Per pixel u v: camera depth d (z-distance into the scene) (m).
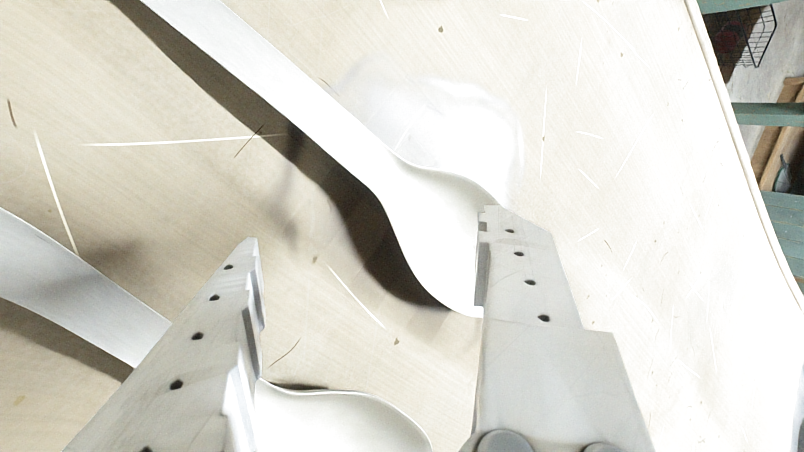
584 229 0.227
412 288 0.166
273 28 0.127
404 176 0.145
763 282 0.407
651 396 0.296
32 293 0.095
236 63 0.113
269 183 0.131
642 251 0.266
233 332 0.073
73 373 0.108
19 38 0.096
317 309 0.144
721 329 0.359
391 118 0.153
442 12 0.161
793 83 3.047
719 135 0.317
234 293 0.083
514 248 0.095
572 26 0.205
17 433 0.105
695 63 0.283
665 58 0.259
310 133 0.123
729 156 0.332
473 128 0.176
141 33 0.109
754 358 0.408
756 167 2.831
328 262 0.145
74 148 0.103
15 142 0.097
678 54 0.268
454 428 0.187
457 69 0.168
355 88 0.144
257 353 0.084
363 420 0.153
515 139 0.191
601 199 0.234
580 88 0.214
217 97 0.120
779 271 0.430
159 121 0.113
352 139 0.131
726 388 0.374
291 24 0.130
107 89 0.106
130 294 0.104
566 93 0.208
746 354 0.396
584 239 0.228
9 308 0.100
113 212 0.109
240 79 0.113
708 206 0.318
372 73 0.147
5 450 0.104
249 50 0.114
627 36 0.233
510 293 0.080
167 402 0.059
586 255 0.231
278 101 0.118
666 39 0.258
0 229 0.093
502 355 0.054
